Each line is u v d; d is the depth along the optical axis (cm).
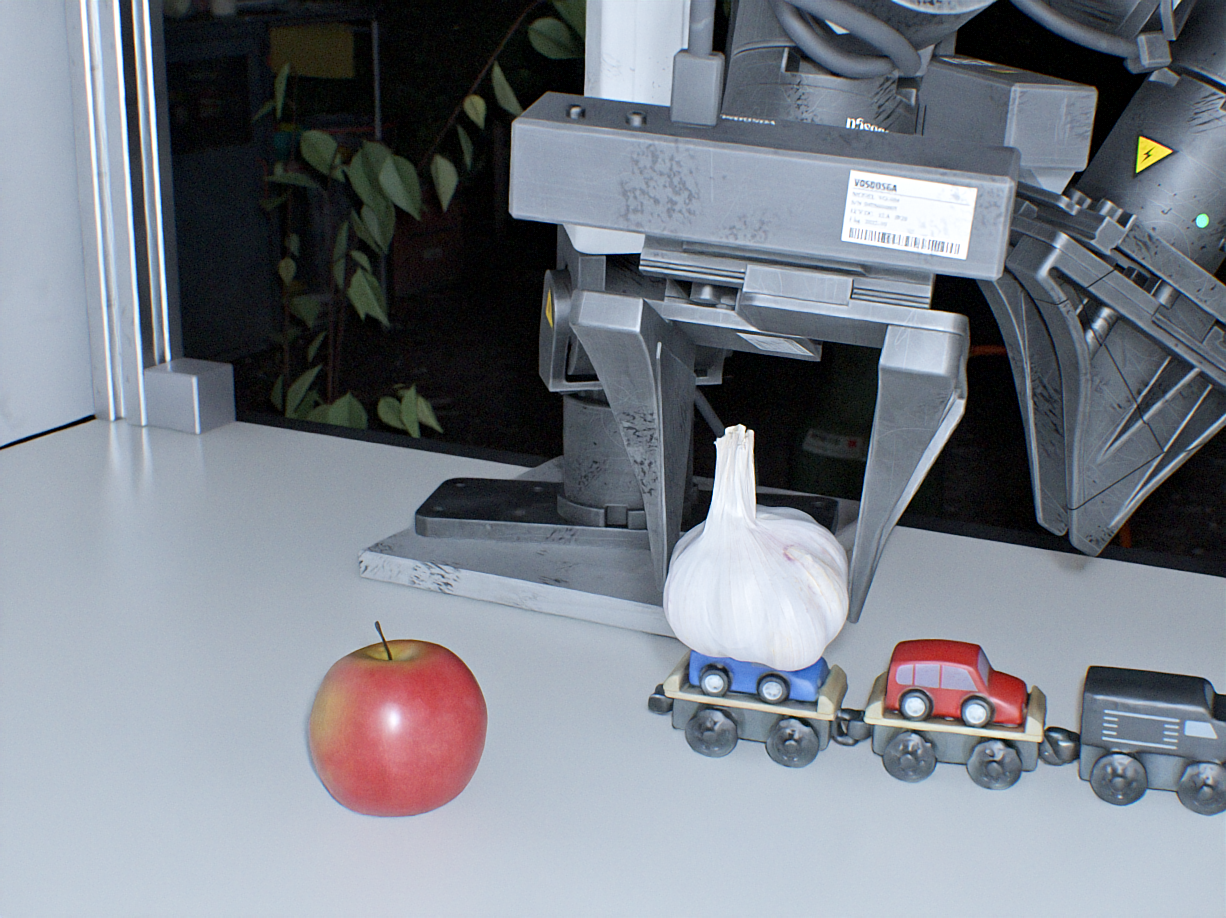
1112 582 96.0
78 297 123.5
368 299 270.1
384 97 775.8
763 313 56.3
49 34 118.4
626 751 77.5
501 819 72.0
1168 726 71.7
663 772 75.7
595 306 55.9
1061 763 74.3
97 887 67.1
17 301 118.9
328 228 530.3
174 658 86.7
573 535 96.6
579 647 87.9
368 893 66.7
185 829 71.2
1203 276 68.9
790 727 75.4
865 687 83.6
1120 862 68.8
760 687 75.4
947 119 65.8
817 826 71.4
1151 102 70.1
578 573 93.0
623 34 86.5
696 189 50.2
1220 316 69.6
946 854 69.4
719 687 75.9
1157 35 69.7
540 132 50.6
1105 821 71.8
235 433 121.6
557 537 96.8
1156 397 71.2
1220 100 68.8
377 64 504.8
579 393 96.9
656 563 63.2
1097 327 69.1
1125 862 68.8
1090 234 66.7
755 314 56.8
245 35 460.1
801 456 301.2
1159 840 70.4
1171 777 72.7
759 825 71.5
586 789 74.3
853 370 294.6
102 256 121.3
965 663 73.4
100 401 124.1
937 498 302.2
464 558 95.0
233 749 77.7
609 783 74.8
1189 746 71.7
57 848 69.8
